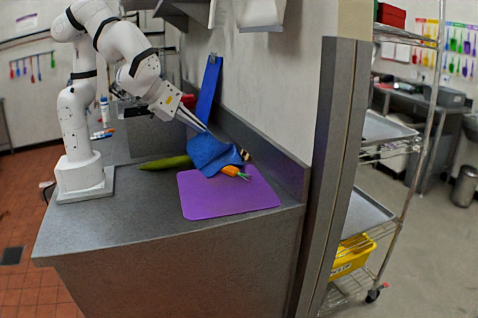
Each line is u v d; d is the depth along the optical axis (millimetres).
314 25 541
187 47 1818
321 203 653
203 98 1306
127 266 553
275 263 747
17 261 1380
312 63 579
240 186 746
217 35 1159
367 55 532
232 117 1044
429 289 1348
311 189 668
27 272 1319
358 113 586
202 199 683
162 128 891
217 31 1151
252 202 677
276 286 799
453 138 2457
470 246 1639
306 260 739
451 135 2262
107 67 3299
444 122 2537
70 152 633
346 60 516
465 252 1590
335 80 525
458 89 2278
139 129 859
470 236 1746
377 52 3255
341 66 517
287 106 714
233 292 730
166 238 554
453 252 1614
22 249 1505
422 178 2338
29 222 1796
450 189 2461
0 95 2701
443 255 1603
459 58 2146
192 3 1098
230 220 613
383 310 1267
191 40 1671
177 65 2327
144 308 626
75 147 630
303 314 876
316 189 648
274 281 783
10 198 2073
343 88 541
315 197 657
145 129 868
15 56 2618
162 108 662
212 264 651
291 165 687
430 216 2051
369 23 506
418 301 1282
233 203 671
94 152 724
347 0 464
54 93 3129
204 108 1273
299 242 765
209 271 658
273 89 768
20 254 1454
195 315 713
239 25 735
